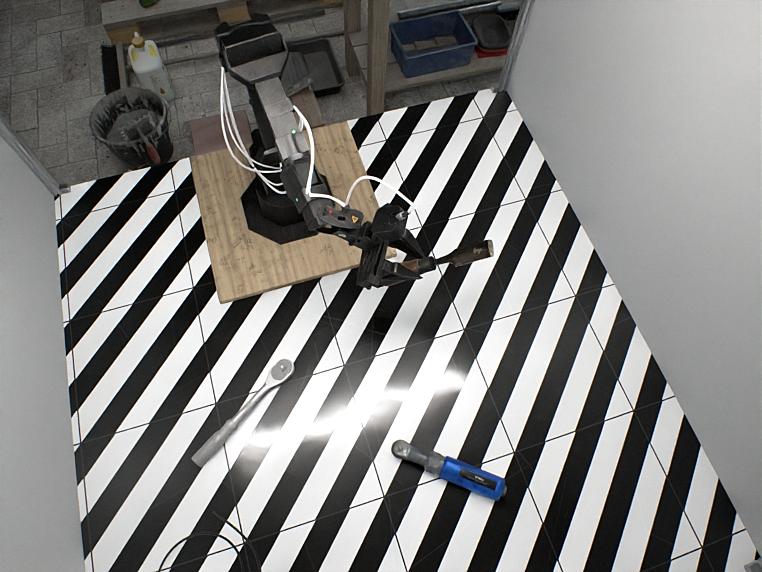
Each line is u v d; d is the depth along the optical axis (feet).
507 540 3.224
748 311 2.829
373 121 4.589
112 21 8.271
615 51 3.285
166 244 4.040
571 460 3.432
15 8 9.050
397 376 3.645
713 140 2.756
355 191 4.217
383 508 3.288
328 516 3.262
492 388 3.623
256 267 3.916
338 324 3.796
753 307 2.790
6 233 3.287
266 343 3.725
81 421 3.469
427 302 3.882
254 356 3.683
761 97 2.426
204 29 8.826
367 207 4.156
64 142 7.835
